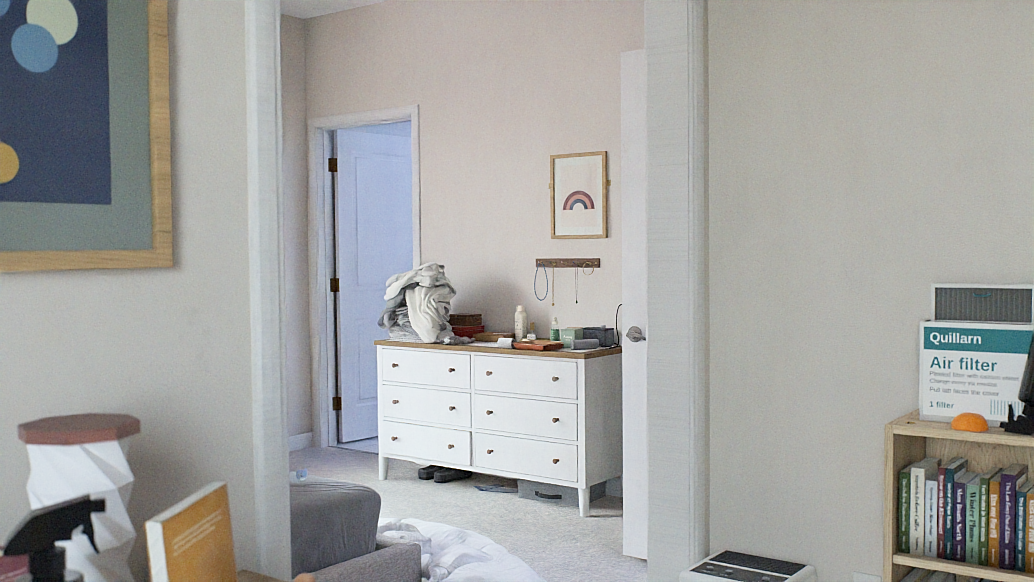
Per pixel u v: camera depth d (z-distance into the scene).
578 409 4.720
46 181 1.218
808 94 2.501
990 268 2.263
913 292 2.367
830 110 2.469
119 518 1.119
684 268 2.594
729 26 2.621
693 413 2.603
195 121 1.403
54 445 1.059
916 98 2.345
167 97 1.337
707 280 2.675
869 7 2.402
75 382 1.268
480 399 5.071
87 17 1.256
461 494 5.191
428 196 5.827
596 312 5.166
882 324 2.414
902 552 2.151
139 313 1.339
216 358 1.438
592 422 4.765
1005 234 2.241
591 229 5.154
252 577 1.420
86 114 1.258
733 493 2.666
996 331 2.078
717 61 2.645
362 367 6.662
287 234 6.329
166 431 1.374
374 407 6.750
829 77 2.468
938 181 2.323
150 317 1.352
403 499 5.098
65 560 0.929
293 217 6.365
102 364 1.297
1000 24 2.229
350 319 6.571
